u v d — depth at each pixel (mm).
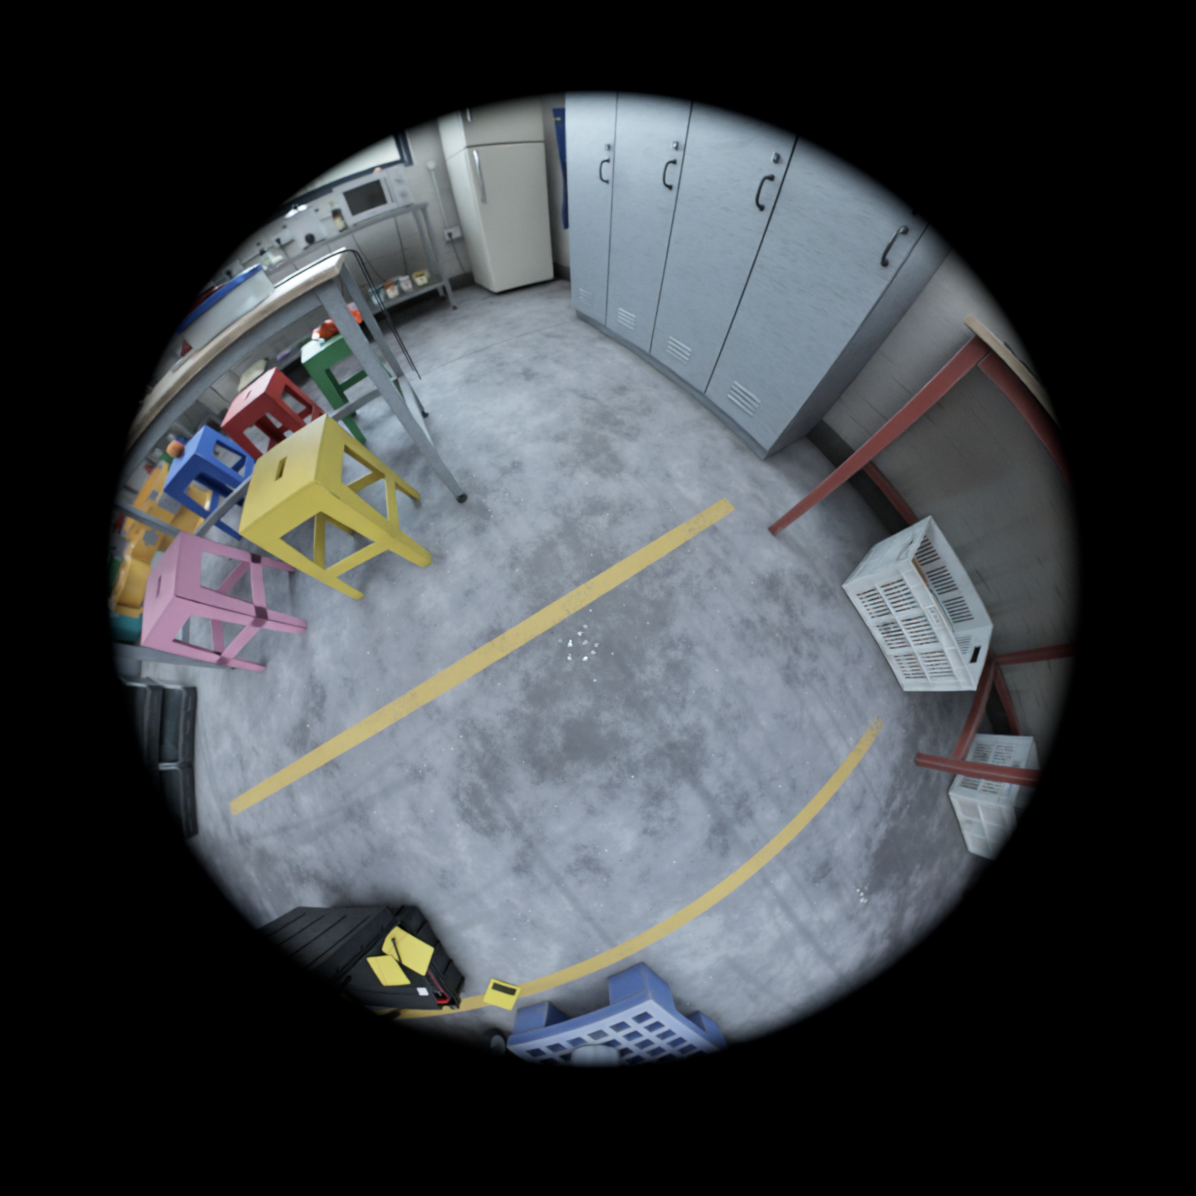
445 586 794
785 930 433
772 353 675
